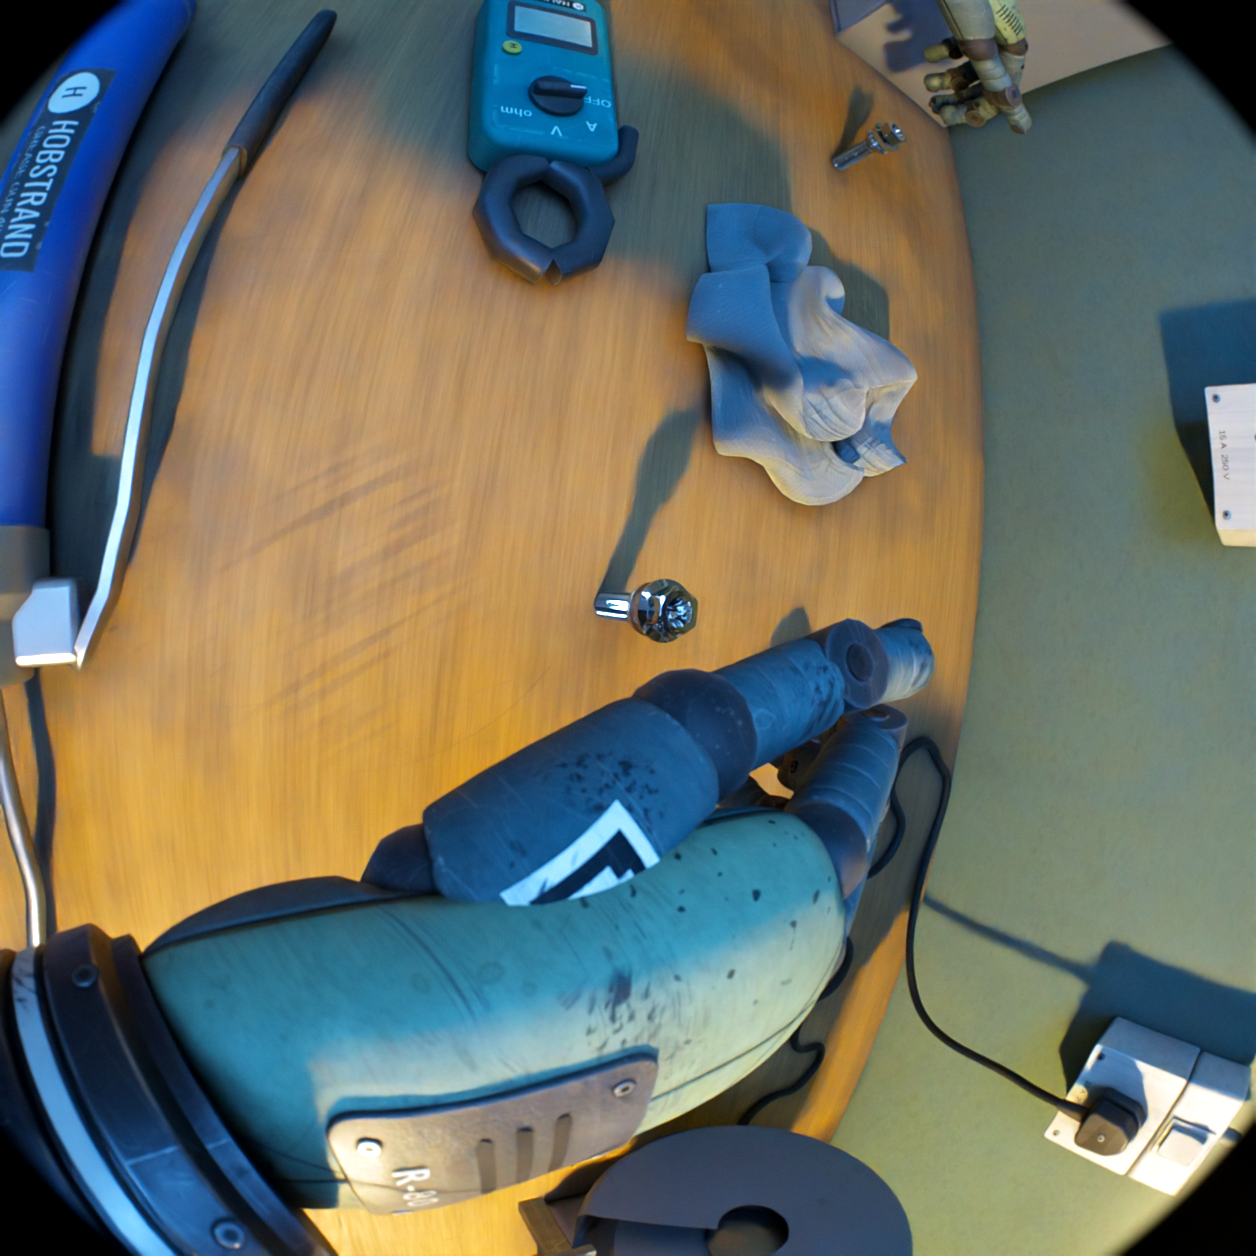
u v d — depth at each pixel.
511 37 0.188
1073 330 0.343
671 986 0.060
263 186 0.177
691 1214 0.213
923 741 0.388
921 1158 0.350
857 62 0.343
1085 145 0.289
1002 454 0.413
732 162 0.286
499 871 0.063
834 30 0.328
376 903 0.058
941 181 0.395
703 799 0.078
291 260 0.190
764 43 0.294
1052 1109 0.269
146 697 0.181
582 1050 0.055
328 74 0.177
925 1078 0.382
